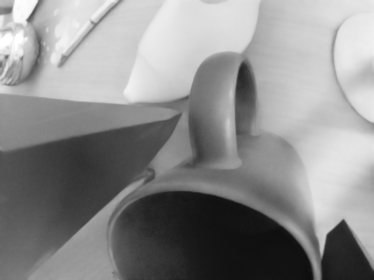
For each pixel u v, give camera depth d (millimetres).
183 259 114
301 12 108
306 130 124
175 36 103
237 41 102
